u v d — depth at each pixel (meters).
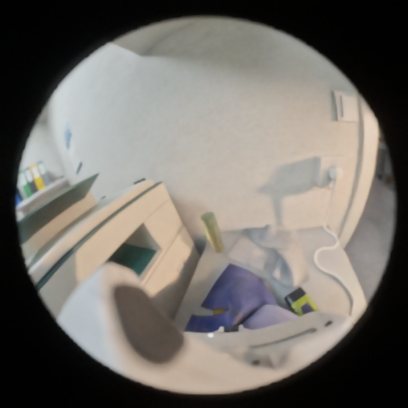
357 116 0.105
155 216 0.316
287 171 0.276
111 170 0.491
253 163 0.298
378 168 0.842
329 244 0.234
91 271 0.137
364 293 0.257
